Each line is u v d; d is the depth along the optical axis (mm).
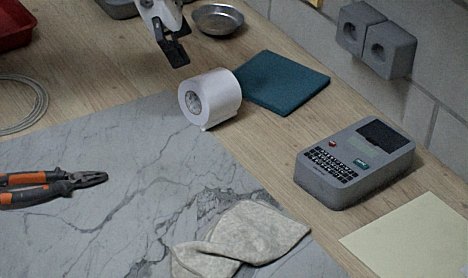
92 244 1297
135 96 1606
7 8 1801
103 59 1697
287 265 1289
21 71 1649
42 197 1350
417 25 1461
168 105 1585
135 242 1307
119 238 1311
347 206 1401
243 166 1468
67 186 1369
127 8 1801
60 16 1819
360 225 1371
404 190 1444
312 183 1404
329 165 1405
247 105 1605
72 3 1865
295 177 1435
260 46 1768
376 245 1335
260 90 1629
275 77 1667
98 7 1856
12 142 1474
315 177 1392
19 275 1235
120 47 1735
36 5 1851
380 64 1501
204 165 1459
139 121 1542
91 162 1446
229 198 1398
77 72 1657
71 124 1524
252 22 1842
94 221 1336
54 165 1434
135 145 1489
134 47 1738
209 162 1466
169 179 1425
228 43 1770
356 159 1417
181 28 1500
